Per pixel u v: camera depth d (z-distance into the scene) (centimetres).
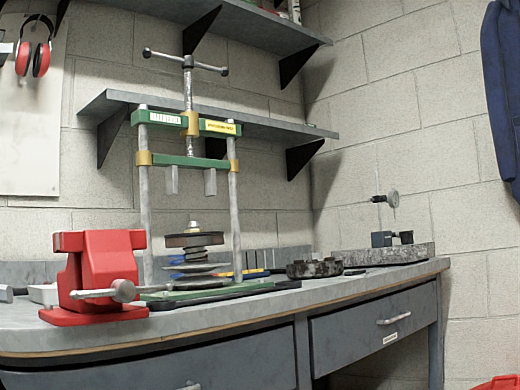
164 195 152.8
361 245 189.4
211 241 103.6
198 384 74.0
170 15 157.5
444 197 163.1
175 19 161.0
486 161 150.8
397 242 177.2
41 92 121.3
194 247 105.7
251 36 182.8
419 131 171.4
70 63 130.6
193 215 160.6
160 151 153.5
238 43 187.0
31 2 118.4
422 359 166.2
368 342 118.1
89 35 136.3
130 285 58.0
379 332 122.5
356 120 192.6
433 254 152.5
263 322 92.0
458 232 158.5
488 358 145.5
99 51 139.0
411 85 173.6
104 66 140.1
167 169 106.2
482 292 150.0
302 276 124.9
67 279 64.4
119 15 145.6
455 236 159.3
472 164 155.0
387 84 181.6
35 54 115.6
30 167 117.1
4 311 69.0
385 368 178.1
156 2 146.6
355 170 192.6
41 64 112.5
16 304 83.7
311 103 211.0
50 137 122.9
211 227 165.8
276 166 194.9
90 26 136.7
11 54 112.6
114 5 143.1
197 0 149.5
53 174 122.7
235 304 82.0
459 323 156.0
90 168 133.4
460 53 157.7
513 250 142.1
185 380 76.0
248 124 164.8
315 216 207.4
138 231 66.6
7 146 111.5
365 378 184.8
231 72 182.1
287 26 171.0
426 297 146.4
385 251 143.0
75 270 61.9
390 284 122.6
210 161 113.3
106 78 140.4
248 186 181.7
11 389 50.6
